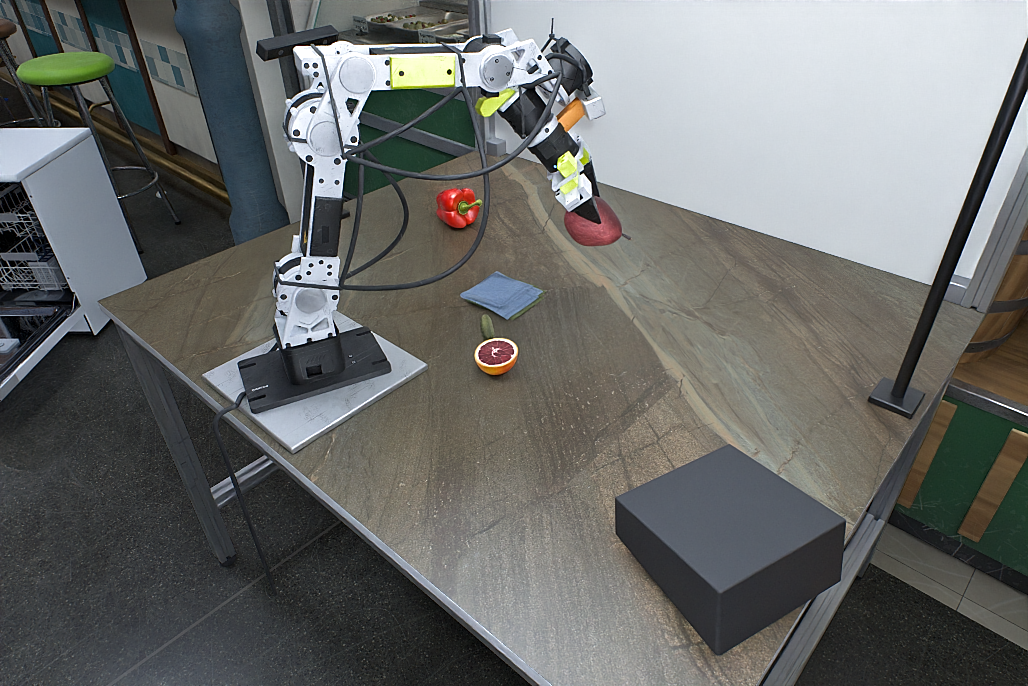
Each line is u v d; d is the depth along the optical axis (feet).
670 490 2.621
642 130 5.015
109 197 8.449
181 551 5.681
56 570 5.553
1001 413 4.590
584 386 3.433
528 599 2.470
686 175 4.937
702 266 4.381
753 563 2.259
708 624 2.273
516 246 4.640
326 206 2.968
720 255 4.493
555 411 3.285
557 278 4.290
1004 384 4.901
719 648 2.270
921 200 3.976
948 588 5.286
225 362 3.642
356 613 5.194
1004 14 3.360
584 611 2.428
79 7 11.857
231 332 3.868
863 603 5.194
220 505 5.260
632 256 4.502
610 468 2.980
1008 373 5.000
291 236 4.814
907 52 3.699
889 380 3.370
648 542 2.479
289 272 3.120
